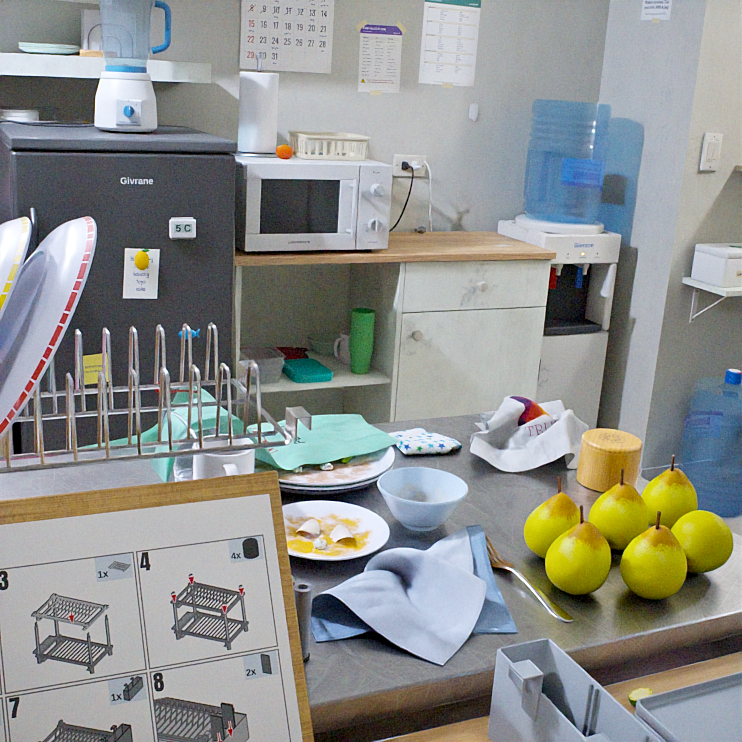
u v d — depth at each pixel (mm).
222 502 759
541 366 3351
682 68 3138
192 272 2491
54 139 2264
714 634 1126
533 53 3384
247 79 2777
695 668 1084
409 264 2942
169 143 2374
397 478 1339
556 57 3425
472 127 3371
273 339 3244
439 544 1226
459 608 1080
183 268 2478
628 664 1116
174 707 710
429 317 3023
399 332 2995
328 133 3008
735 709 984
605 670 1103
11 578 688
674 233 3230
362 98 3180
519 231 3350
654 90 3269
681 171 3179
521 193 3526
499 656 918
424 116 3287
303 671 753
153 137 2407
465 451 1574
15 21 2700
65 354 2419
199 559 742
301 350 3204
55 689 682
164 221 2424
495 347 3154
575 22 3415
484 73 3330
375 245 2889
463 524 1316
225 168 2448
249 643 742
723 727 954
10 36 2706
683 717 967
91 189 2331
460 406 3165
